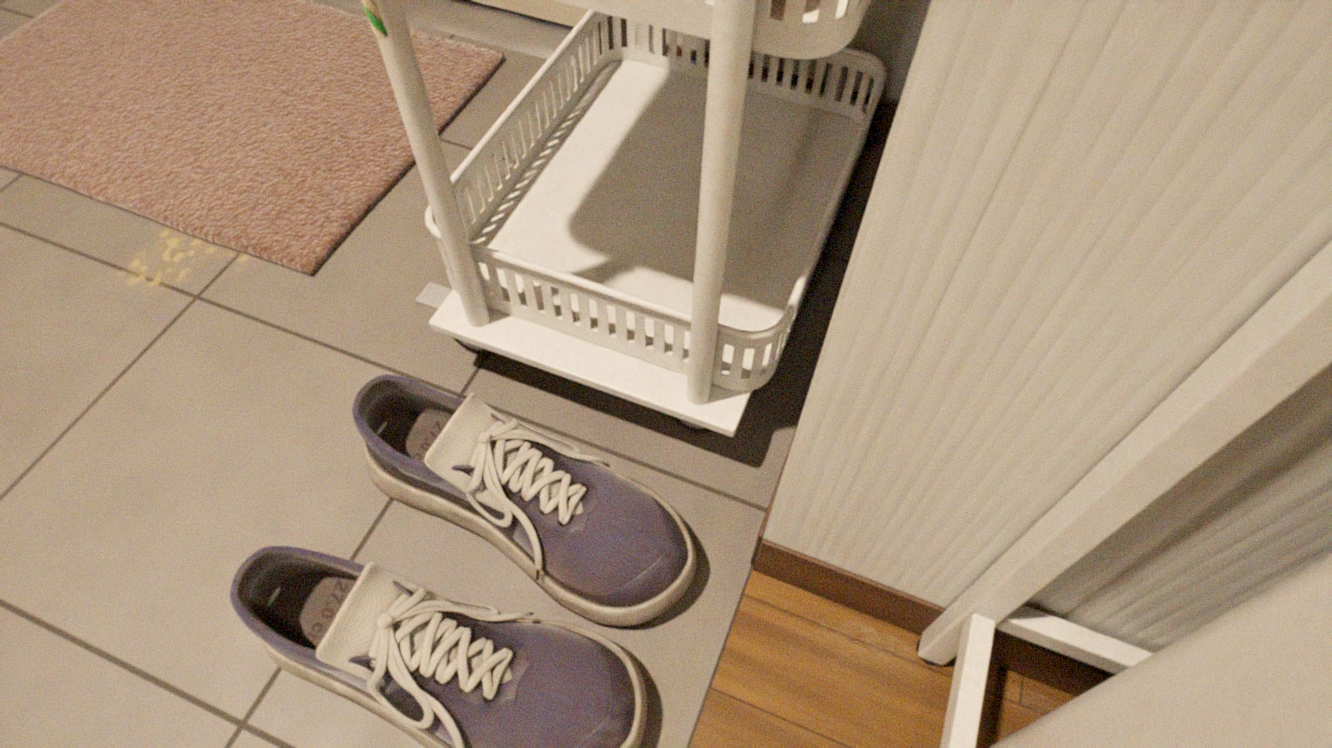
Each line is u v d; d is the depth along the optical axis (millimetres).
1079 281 284
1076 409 337
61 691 558
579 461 604
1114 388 319
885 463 429
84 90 927
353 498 646
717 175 415
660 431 687
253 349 730
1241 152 226
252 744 540
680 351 602
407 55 442
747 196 739
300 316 753
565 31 1021
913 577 525
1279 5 195
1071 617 484
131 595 598
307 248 789
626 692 517
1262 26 200
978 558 471
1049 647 485
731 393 617
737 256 695
